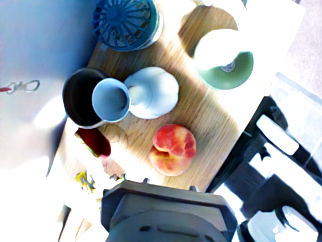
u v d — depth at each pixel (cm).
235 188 100.9
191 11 47.5
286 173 95.5
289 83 104.2
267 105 109.4
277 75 105.3
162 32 50.0
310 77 100.3
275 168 94.8
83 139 52.5
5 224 58.5
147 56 51.9
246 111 47.9
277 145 99.4
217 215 19.2
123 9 40.6
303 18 96.0
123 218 17.1
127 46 43.5
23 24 35.5
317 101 101.3
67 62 52.7
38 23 38.5
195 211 19.5
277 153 91.4
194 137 52.0
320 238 86.6
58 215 92.7
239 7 44.5
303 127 105.7
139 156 56.5
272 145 93.4
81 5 45.9
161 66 51.4
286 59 102.4
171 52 50.3
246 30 45.1
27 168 58.3
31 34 38.5
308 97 102.7
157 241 11.7
